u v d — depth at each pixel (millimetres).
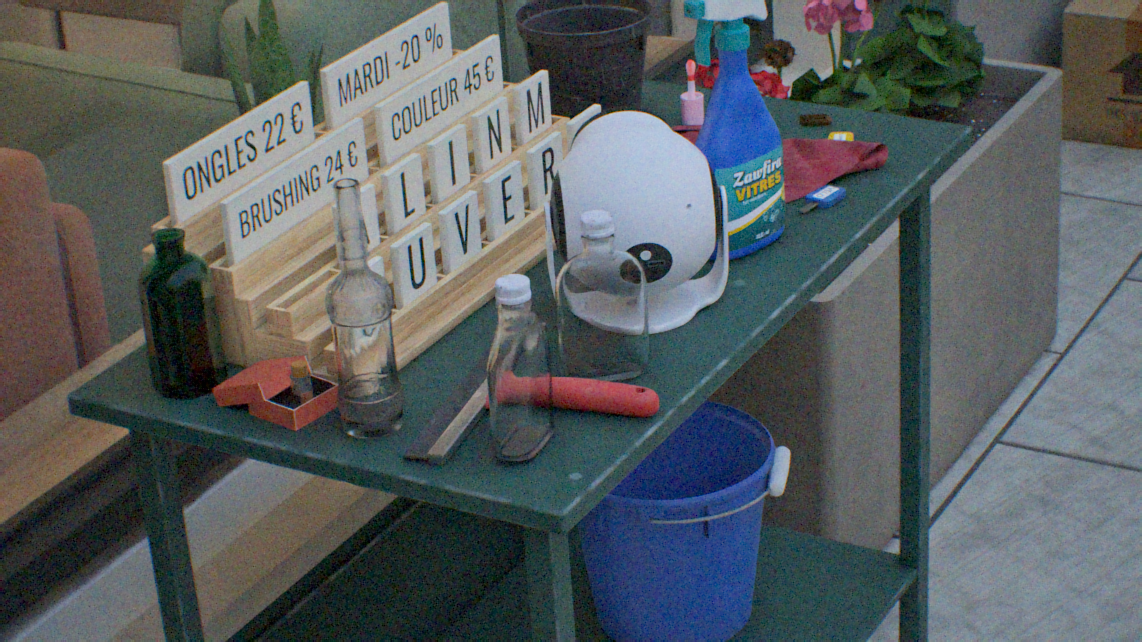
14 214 2850
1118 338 3782
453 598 2954
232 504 2707
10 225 2845
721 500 2588
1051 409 3587
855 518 3125
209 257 2189
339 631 2738
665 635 2682
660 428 2051
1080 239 4127
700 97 2635
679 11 3909
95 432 2772
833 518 3063
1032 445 3494
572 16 2705
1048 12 4578
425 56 2494
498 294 1956
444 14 2511
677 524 2596
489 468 1997
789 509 3079
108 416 2148
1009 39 4402
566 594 2032
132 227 3530
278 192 2206
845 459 3056
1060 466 3436
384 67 2432
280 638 2633
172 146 3403
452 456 2019
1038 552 3232
